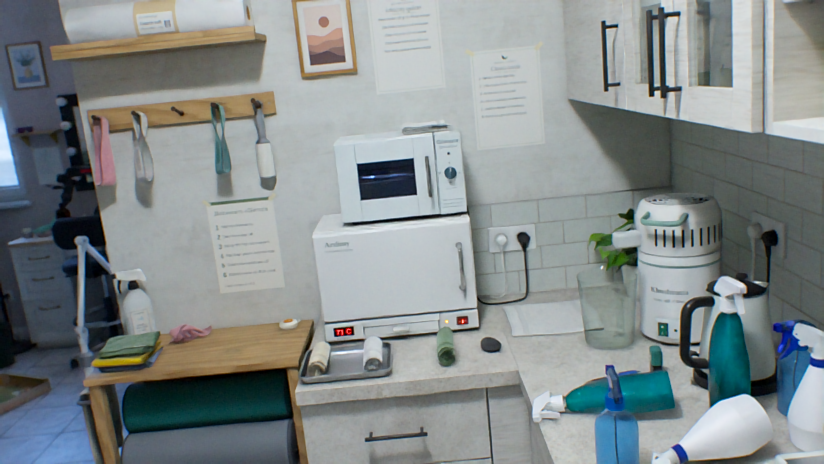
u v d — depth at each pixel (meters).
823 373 1.280
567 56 2.149
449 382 1.780
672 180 2.268
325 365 1.831
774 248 1.633
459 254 1.965
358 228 2.014
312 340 2.118
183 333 2.267
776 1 0.978
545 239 2.314
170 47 2.015
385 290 2.019
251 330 2.318
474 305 2.031
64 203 4.875
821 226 1.450
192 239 2.309
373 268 2.005
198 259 2.324
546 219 2.300
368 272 2.007
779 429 1.390
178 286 2.343
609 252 2.117
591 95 1.916
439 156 1.993
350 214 2.024
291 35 2.176
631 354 1.797
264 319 2.370
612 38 1.673
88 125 2.227
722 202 1.912
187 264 2.327
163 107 2.202
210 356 2.129
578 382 1.675
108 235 2.303
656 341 1.860
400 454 1.844
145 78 2.198
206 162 2.256
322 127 2.237
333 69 2.188
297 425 2.090
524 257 2.301
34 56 5.012
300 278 2.341
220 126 2.232
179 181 2.268
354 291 2.018
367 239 1.986
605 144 2.258
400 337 2.070
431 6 2.162
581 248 2.322
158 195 2.277
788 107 1.009
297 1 2.139
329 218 2.192
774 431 1.385
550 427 1.487
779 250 1.611
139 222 2.295
